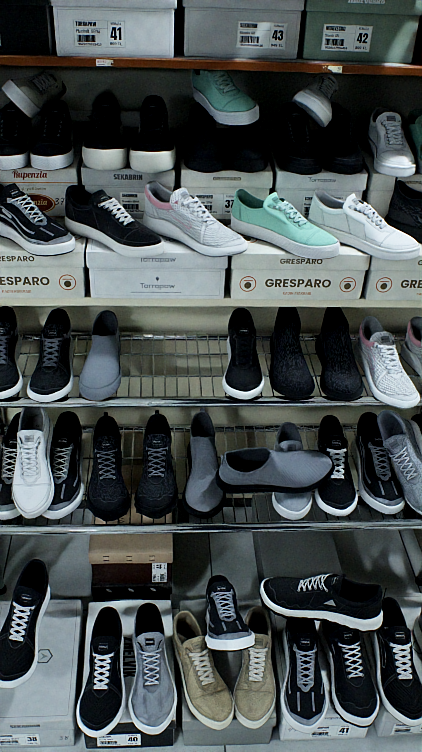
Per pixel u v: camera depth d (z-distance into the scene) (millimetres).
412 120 1781
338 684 1662
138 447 2157
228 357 1796
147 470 1793
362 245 1572
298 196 1657
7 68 1990
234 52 1469
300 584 1727
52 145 1558
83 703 1608
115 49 1425
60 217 1655
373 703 1624
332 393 1676
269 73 2038
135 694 1628
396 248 1529
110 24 1398
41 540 2206
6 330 1716
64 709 1639
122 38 1414
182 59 1427
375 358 1732
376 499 1786
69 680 1698
